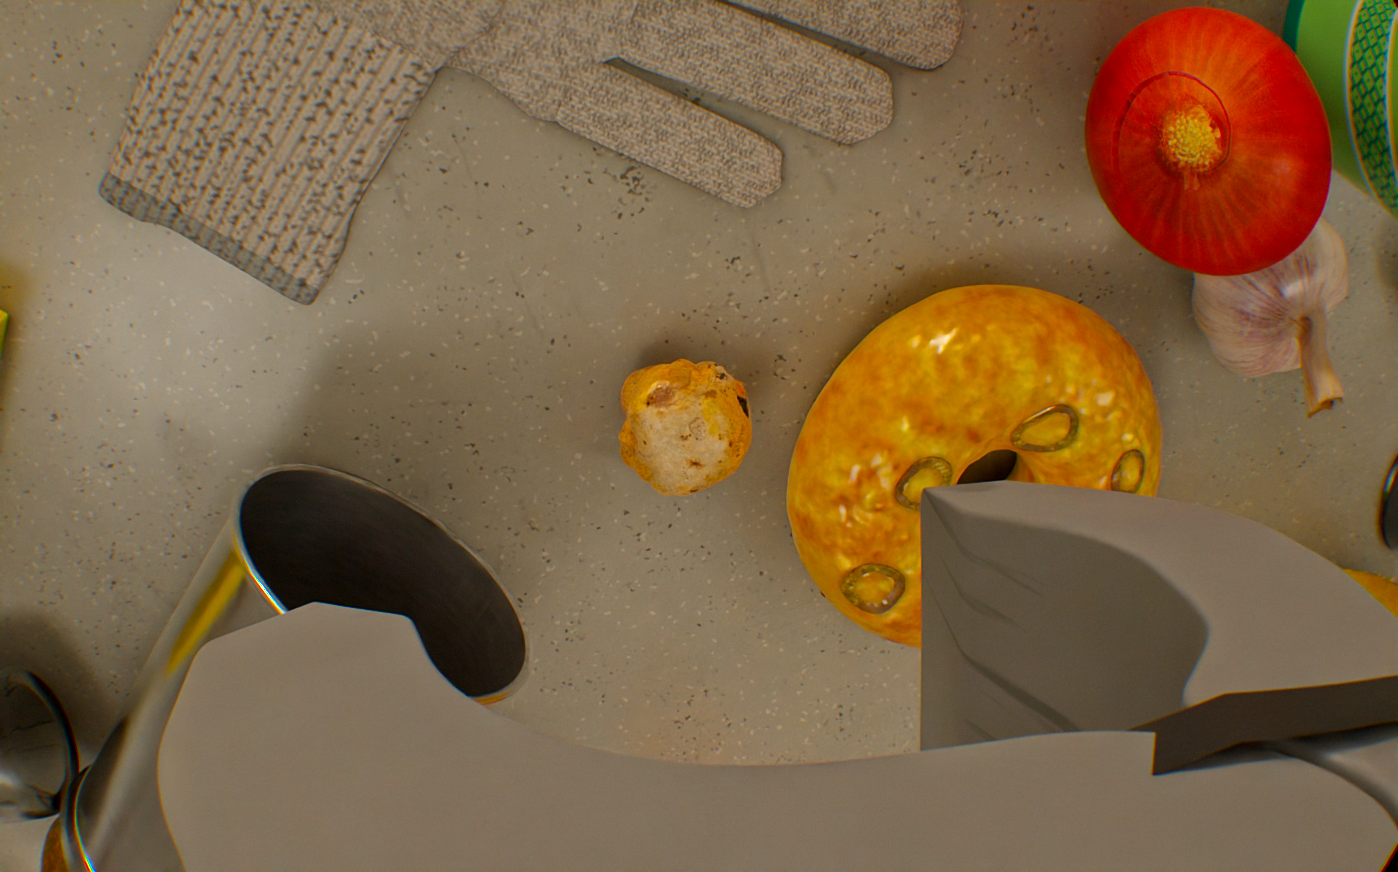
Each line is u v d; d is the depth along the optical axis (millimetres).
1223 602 76
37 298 272
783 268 295
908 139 281
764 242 291
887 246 295
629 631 344
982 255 299
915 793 59
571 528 324
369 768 67
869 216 290
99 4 238
